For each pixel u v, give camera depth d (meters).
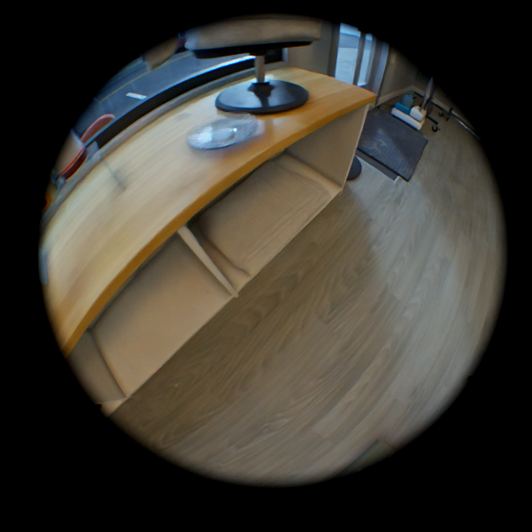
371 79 1.296
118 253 0.259
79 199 0.328
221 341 0.733
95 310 0.233
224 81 0.517
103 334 0.659
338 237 0.912
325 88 0.485
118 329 0.676
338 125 0.697
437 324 0.702
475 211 0.984
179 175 0.320
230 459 0.499
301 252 0.885
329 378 0.658
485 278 0.765
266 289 0.821
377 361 0.669
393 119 1.433
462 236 0.896
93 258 0.257
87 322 0.225
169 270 0.793
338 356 0.693
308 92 0.464
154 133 0.404
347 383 0.642
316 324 0.753
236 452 0.518
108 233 0.276
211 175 0.314
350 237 0.910
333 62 0.744
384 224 0.937
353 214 0.964
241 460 0.498
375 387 0.621
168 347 0.657
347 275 0.833
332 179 0.964
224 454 0.510
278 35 0.230
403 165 1.128
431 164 1.173
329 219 0.954
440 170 1.150
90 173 0.369
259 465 0.487
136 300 0.736
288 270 0.853
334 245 0.895
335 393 0.628
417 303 0.757
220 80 0.506
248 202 0.871
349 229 0.928
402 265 0.840
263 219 0.836
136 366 0.612
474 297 0.728
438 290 0.772
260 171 0.952
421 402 0.550
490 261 0.808
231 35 0.201
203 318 0.708
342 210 0.976
